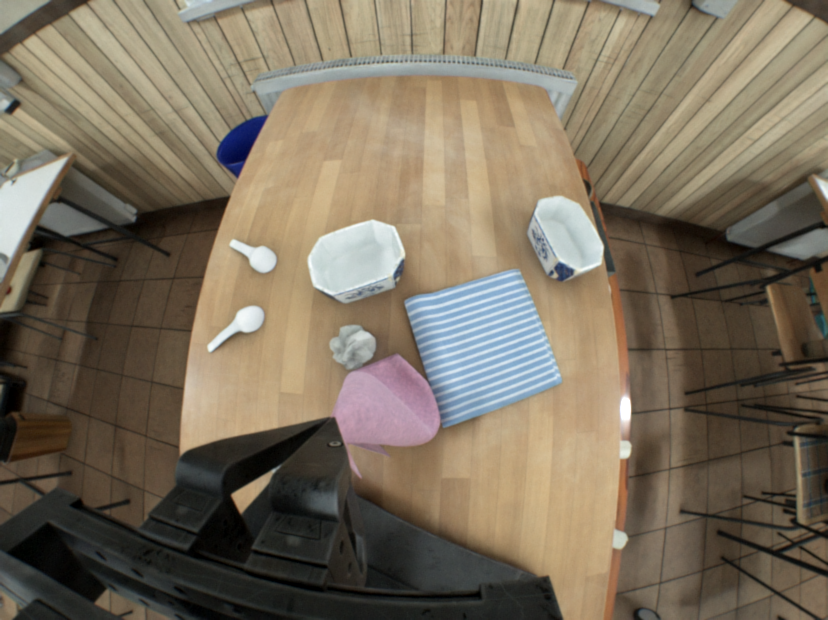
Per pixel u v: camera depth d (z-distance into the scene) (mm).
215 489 58
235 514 61
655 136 769
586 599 287
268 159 513
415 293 422
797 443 548
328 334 409
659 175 953
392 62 622
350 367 371
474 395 378
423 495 348
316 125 536
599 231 735
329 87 582
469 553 300
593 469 346
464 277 427
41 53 392
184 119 770
